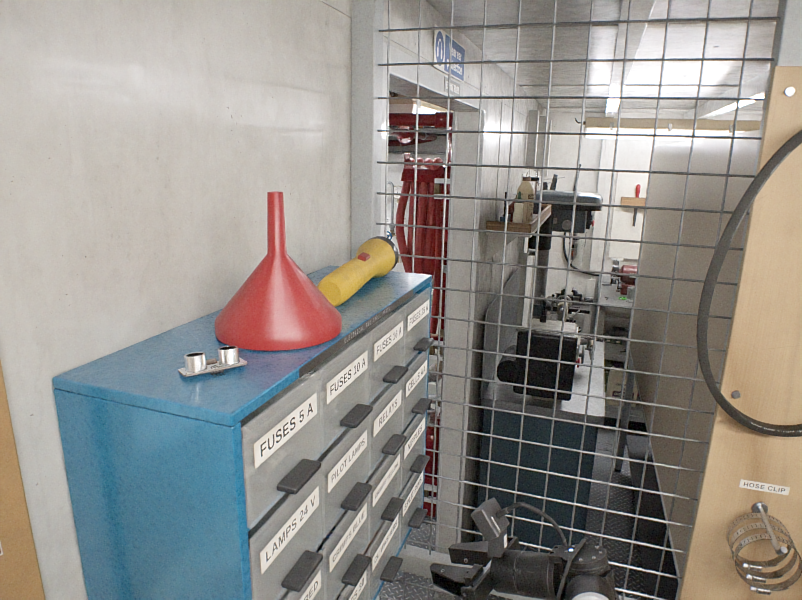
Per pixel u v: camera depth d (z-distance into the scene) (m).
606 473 3.222
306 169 0.768
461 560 0.839
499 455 2.286
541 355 2.117
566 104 3.402
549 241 3.131
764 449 0.765
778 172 0.685
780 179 0.686
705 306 0.710
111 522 0.435
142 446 0.403
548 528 2.291
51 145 0.403
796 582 0.792
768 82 0.683
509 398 2.267
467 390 2.068
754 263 0.717
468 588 0.723
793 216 0.690
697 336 0.724
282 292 0.499
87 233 0.441
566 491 2.227
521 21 1.331
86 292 0.446
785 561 0.790
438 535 2.259
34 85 0.385
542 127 3.363
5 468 0.381
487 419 2.266
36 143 0.391
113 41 0.444
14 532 0.391
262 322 0.485
